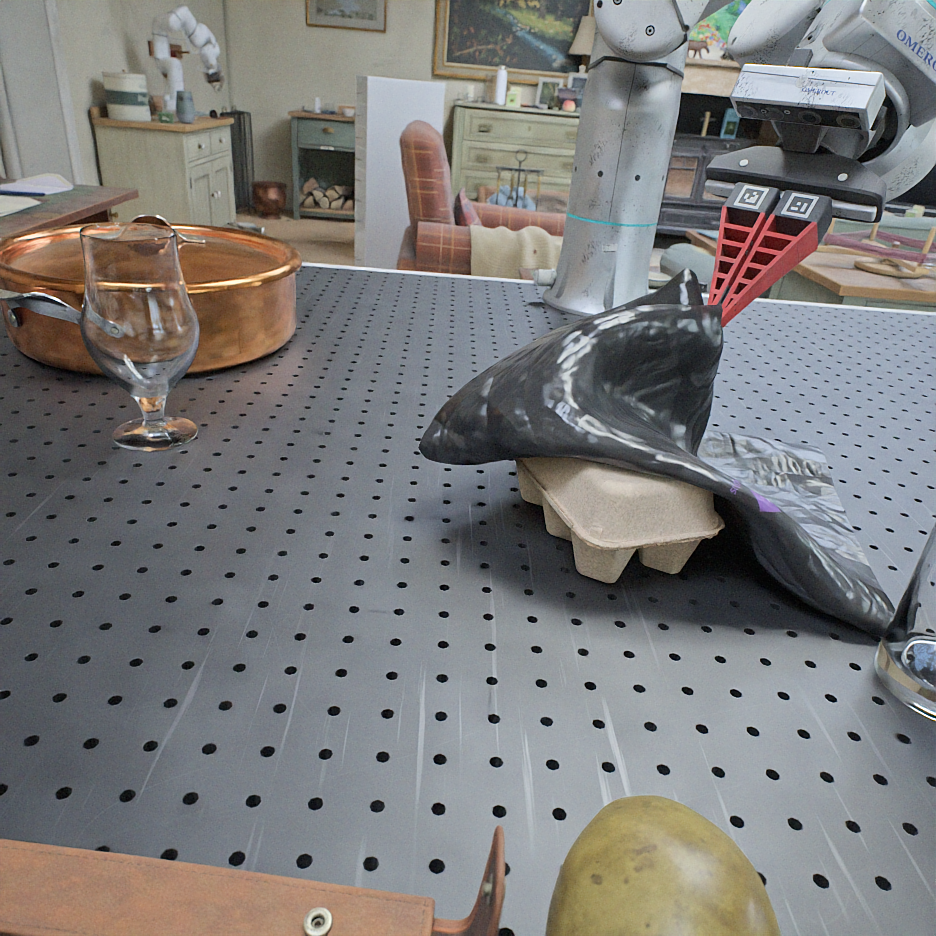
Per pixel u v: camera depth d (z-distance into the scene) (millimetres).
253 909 244
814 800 320
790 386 808
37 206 1717
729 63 4974
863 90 448
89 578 413
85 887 248
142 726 325
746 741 346
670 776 325
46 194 1864
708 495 435
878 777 336
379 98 3477
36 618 381
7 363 680
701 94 5657
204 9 5188
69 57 3359
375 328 866
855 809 317
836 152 503
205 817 289
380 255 3832
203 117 4235
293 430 604
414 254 2824
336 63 5831
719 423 692
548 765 330
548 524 486
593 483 426
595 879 216
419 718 343
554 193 5601
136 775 303
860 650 413
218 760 313
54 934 234
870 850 300
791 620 432
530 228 2750
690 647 403
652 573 463
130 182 3721
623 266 971
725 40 5305
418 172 2644
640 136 896
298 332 829
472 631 400
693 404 547
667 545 447
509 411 456
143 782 300
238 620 392
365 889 253
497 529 494
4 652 358
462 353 811
